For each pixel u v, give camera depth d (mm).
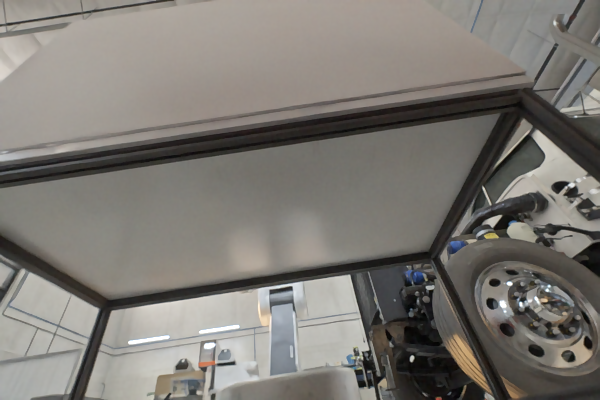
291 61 716
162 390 2032
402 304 2314
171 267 942
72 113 647
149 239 810
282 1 1064
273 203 754
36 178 561
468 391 3006
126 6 5249
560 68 7573
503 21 6647
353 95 583
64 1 5250
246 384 923
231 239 859
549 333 1490
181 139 566
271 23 916
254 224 815
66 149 564
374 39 756
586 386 510
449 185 785
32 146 577
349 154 653
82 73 794
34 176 565
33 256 794
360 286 3023
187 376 2099
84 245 795
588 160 455
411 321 2271
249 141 554
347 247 981
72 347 7669
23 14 5270
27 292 6649
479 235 2399
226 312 9745
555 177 2611
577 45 3535
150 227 769
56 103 687
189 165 622
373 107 565
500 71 589
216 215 764
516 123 601
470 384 3040
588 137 462
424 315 2251
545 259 1798
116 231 765
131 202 687
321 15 920
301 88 622
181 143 562
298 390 893
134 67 787
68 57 889
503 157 3342
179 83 695
